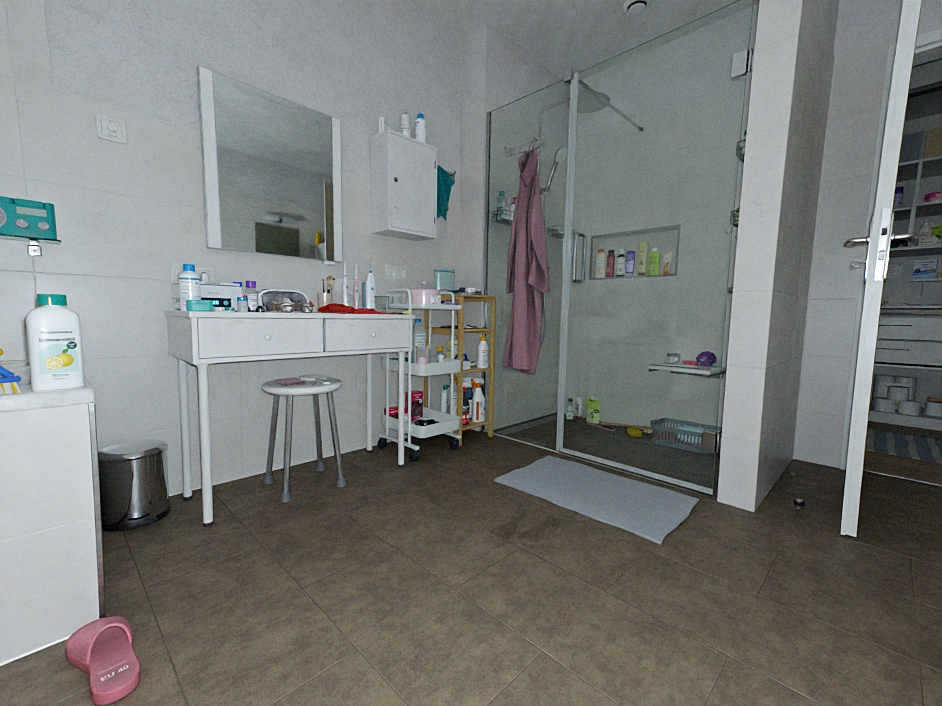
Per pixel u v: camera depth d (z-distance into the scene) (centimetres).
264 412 198.6
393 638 100.5
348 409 229.7
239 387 190.1
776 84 158.0
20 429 92.3
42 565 96.5
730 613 111.8
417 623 105.4
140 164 160.3
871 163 208.9
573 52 281.2
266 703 84.2
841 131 215.8
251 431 195.2
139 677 88.6
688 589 120.9
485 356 257.2
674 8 241.6
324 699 85.0
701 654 98.2
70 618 100.6
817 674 94.1
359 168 224.4
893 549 146.0
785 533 154.0
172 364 171.9
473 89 264.3
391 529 149.9
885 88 203.7
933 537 155.1
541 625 105.5
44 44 141.7
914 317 311.1
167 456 160.2
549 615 109.0
